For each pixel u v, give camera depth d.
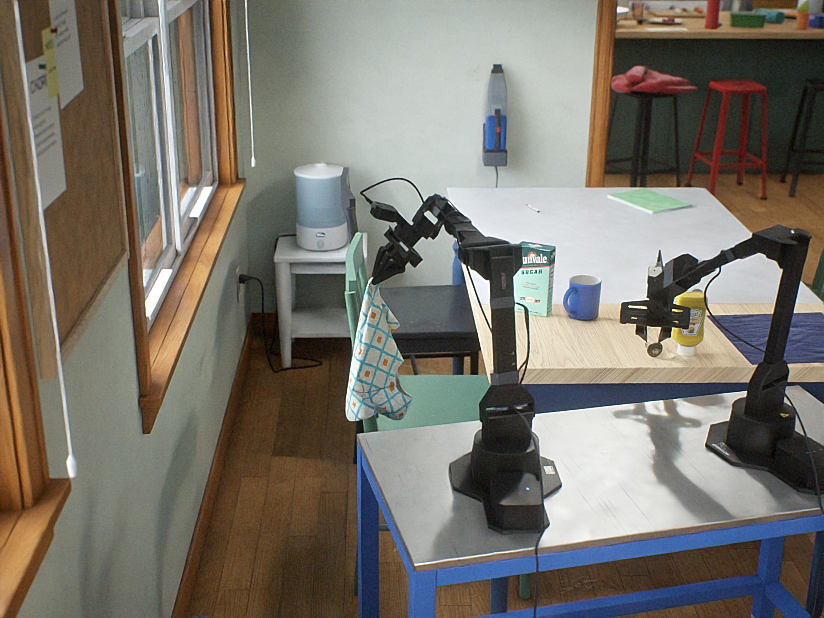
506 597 2.781
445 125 4.308
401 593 2.980
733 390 2.599
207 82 3.771
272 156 4.327
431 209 2.344
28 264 1.592
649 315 2.453
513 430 2.100
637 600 2.619
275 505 3.381
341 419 3.908
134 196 2.259
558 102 4.292
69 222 1.772
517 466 2.073
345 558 3.127
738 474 2.171
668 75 6.327
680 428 2.347
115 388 2.146
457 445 2.268
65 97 1.747
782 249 2.090
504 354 2.075
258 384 4.163
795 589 3.014
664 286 2.320
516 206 3.700
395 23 4.160
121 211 2.123
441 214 2.317
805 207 6.407
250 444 3.734
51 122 1.672
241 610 2.905
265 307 4.555
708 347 2.633
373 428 2.786
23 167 1.541
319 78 4.224
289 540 3.208
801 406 2.448
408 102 4.270
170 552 2.720
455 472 2.149
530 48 4.213
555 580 3.041
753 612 2.755
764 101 6.366
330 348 4.478
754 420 2.204
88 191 1.892
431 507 2.049
